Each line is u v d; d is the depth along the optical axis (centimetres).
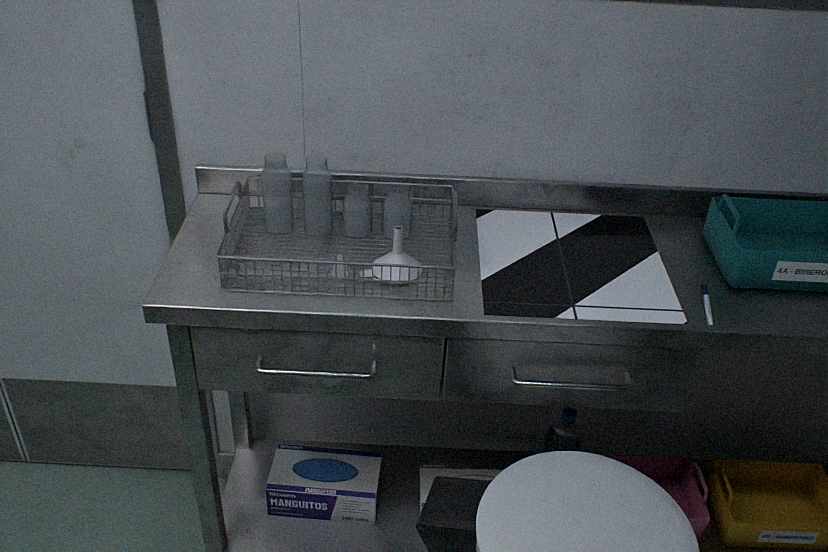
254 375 142.2
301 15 146.1
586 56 149.1
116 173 166.4
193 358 142.9
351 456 187.9
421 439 208.1
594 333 133.7
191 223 154.4
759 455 208.4
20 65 153.5
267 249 148.0
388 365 140.0
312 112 156.9
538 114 155.9
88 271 181.0
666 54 148.4
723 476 183.3
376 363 138.9
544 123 157.0
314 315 133.1
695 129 156.8
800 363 190.2
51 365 197.6
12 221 173.9
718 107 154.1
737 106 153.8
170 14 146.6
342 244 150.4
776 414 199.9
